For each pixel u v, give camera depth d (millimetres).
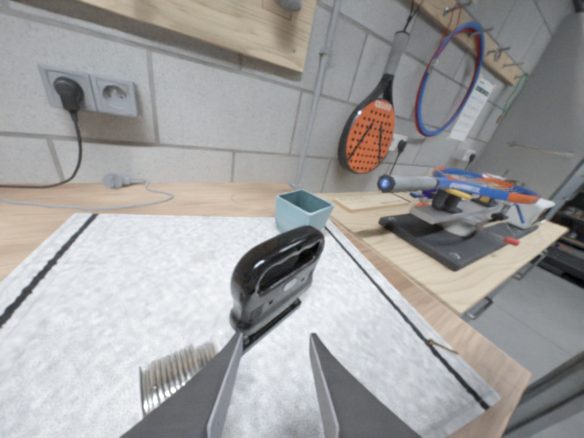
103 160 488
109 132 468
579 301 2069
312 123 680
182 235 378
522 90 1283
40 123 410
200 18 431
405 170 1123
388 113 752
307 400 196
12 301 222
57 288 245
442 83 916
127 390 177
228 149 616
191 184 596
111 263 292
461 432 198
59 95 359
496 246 671
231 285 170
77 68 398
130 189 502
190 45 460
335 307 300
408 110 899
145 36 420
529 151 1284
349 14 586
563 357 1413
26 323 206
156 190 511
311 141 741
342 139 729
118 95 416
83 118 437
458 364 257
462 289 482
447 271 538
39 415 154
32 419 152
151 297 258
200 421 72
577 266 2460
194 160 586
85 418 158
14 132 400
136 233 359
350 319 286
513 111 1326
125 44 412
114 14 386
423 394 219
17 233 313
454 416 206
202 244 366
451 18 690
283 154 713
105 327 218
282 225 409
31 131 410
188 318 244
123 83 404
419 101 848
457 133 1187
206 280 299
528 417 365
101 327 217
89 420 157
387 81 687
